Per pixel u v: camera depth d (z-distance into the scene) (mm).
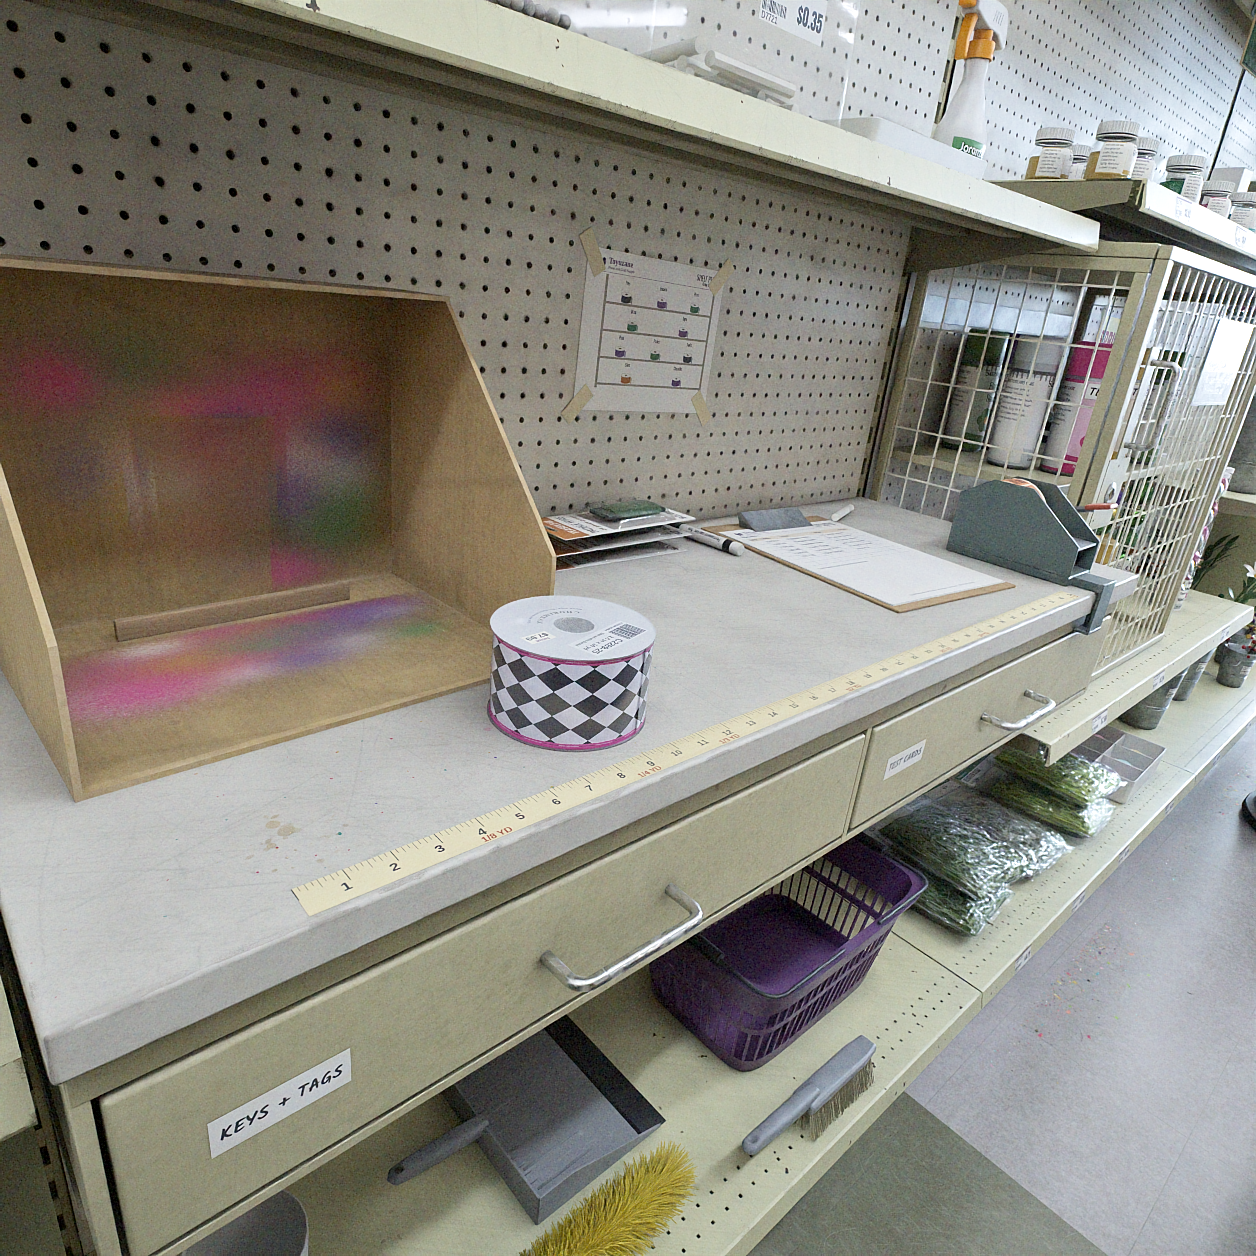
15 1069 343
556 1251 880
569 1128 1085
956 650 771
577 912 528
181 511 646
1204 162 1229
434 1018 471
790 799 672
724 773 567
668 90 554
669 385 1006
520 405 874
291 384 672
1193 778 2165
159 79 580
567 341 886
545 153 794
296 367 670
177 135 598
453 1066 498
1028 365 1246
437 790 480
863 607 857
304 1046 412
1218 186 1389
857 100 1056
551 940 520
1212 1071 1473
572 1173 987
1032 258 1142
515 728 540
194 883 390
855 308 1202
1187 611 1927
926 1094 1369
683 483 1085
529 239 869
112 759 469
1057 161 1157
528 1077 1148
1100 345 1216
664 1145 992
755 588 879
